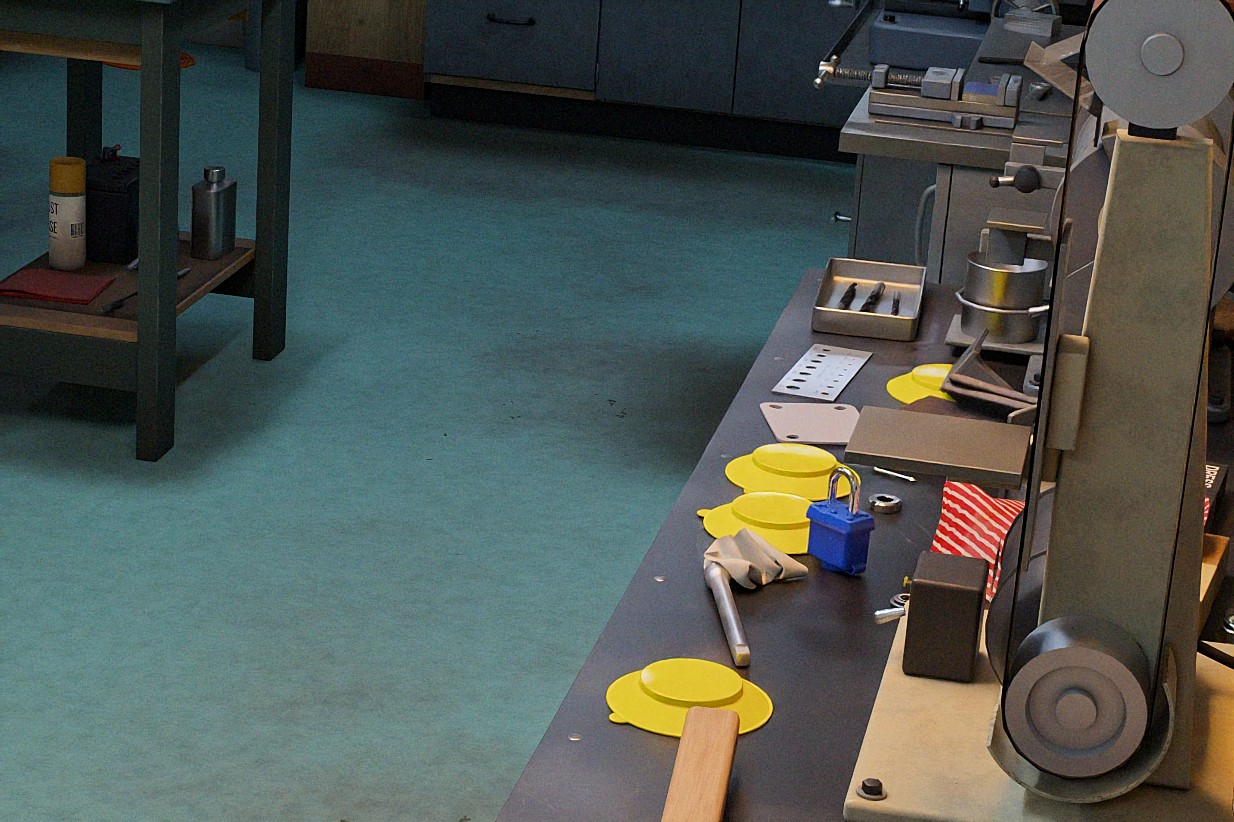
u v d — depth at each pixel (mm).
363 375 5315
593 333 5670
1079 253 2380
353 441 4958
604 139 7308
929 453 1616
